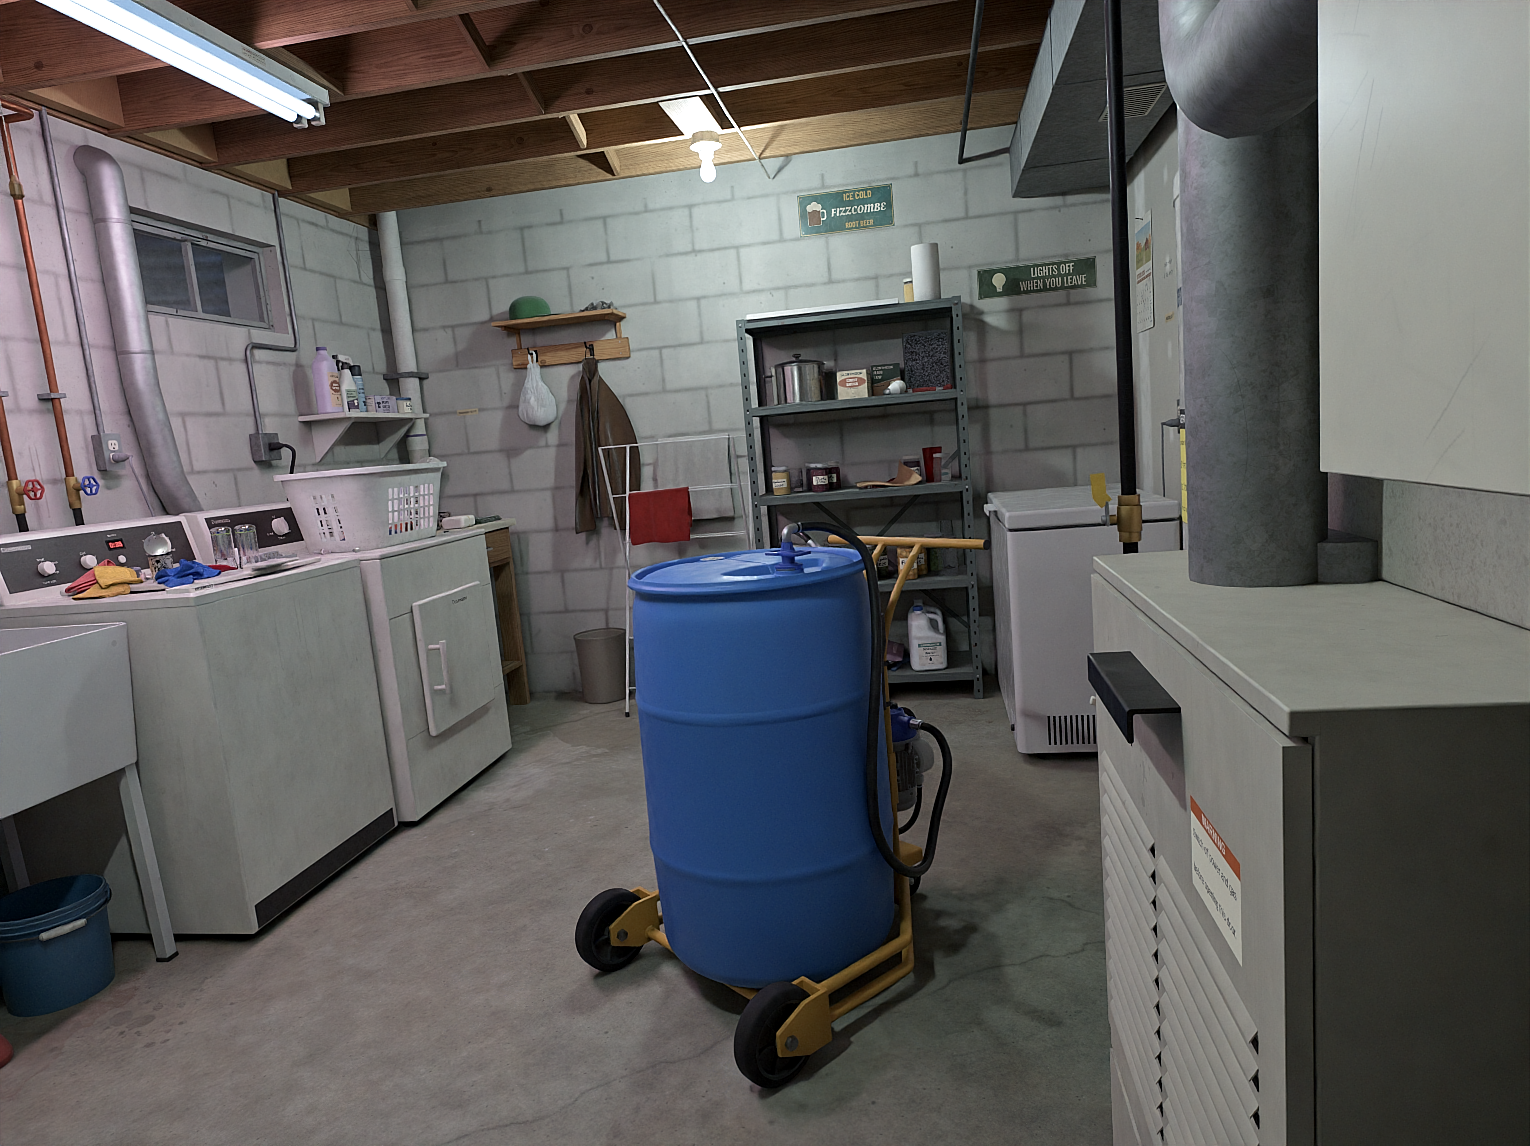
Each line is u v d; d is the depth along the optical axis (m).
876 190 4.169
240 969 2.316
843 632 1.840
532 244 4.458
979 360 4.208
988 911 2.282
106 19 2.136
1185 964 0.648
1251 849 0.495
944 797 2.148
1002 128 4.048
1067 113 2.983
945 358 4.148
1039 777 3.100
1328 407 0.332
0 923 2.135
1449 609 0.600
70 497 2.797
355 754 2.888
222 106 2.954
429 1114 1.737
